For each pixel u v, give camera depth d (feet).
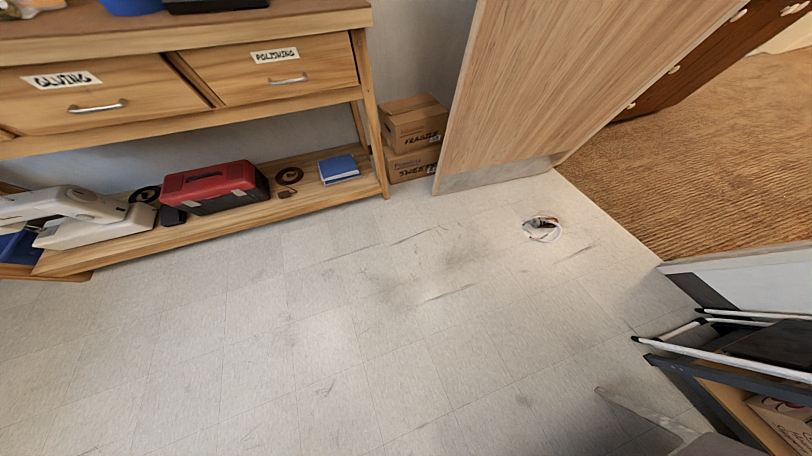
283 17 1.331
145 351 2.820
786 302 2.376
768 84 6.009
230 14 1.316
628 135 5.026
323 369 2.667
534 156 3.630
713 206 3.902
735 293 2.675
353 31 1.564
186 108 1.638
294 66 1.612
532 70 2.051
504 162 3.559
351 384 2.582
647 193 4.090
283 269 3.383
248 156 3.838
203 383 2.623
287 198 3.490
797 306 2.326
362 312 3.015
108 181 3.459
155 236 3.137
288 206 3.399
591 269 3.304
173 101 1.574
